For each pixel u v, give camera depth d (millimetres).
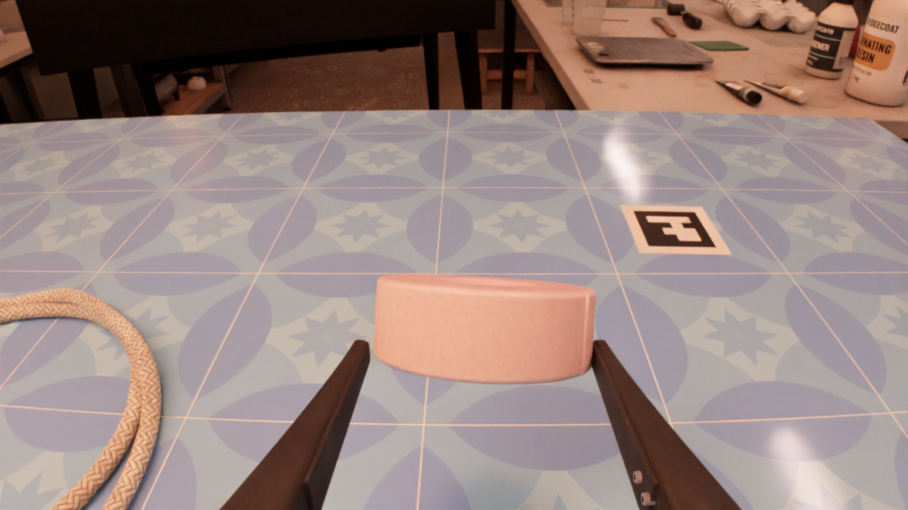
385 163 554
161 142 614
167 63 1459
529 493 253
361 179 525
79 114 1415
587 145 588
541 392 305
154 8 1254
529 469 264
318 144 597
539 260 411
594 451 271
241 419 289
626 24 1209
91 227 457
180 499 248
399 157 565
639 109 738
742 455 266
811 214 465
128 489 242
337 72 3854
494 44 3170
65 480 253
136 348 306
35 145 622
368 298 375
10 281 392
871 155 575
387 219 462
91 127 664
